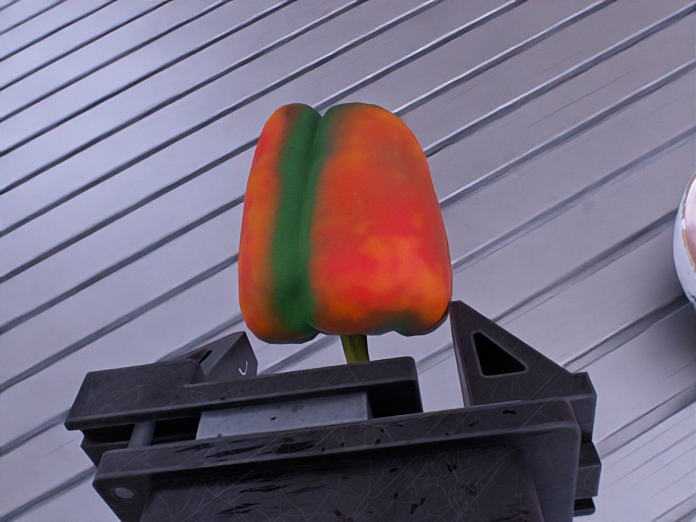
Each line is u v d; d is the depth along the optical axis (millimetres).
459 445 119
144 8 700
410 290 173
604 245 441
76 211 565
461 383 182
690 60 505
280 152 192
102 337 491
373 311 172
